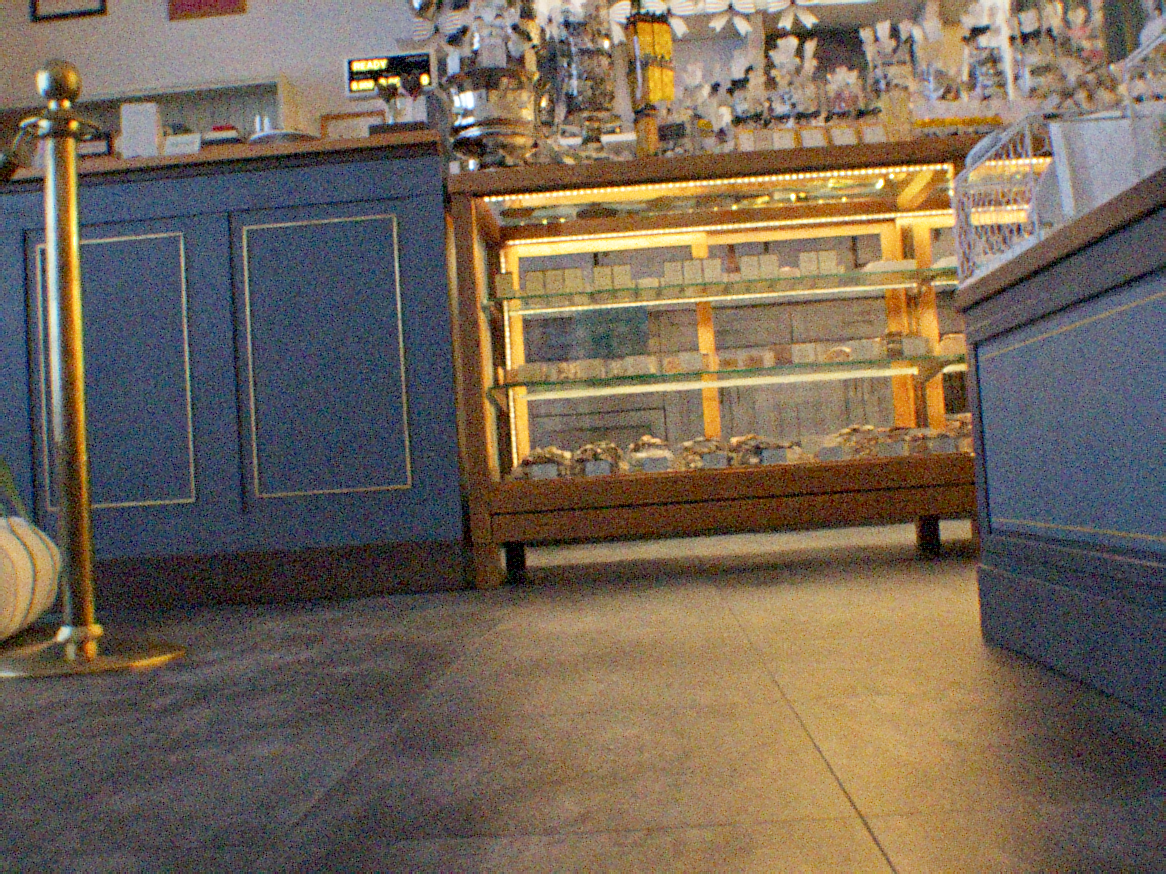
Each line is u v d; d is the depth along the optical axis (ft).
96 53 16.553
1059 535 3.925
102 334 9.063
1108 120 4.082
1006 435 4.443
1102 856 2.134
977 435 4.803
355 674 5.006
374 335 8.955
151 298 9.054
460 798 2.880
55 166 5.940
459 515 8.844
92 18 16.577
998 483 4.586
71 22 16.591
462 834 2.573
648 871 2.251
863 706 3.660
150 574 8.924
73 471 5.883
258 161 9.013
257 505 8.950
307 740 3.683
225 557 8.900
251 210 9.041
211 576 8.900
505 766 3.186
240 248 9.034
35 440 9.058
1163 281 3.006
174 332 9.034
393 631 6.498
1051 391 3.914
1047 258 3.808
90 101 15.819
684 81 16.114
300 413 8.960
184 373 9.018
